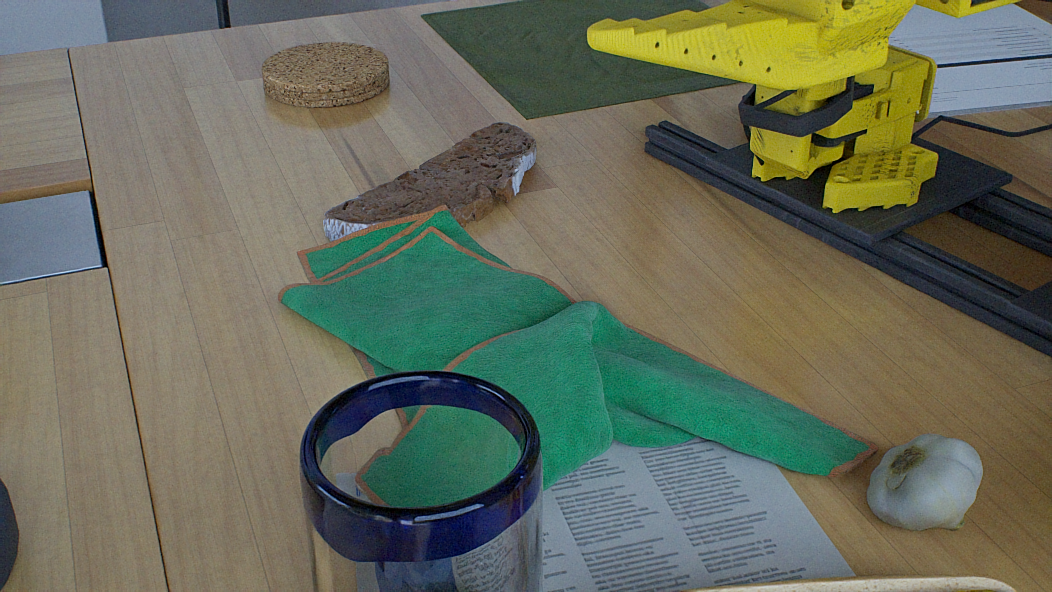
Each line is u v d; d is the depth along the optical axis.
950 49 1.018
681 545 0.514
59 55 1.030
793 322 0.665
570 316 0.600
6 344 0.650
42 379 0.622
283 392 0.611
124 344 0.651
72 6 1.922
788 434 0.560
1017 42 1.032
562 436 0.546
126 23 2.375
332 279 0.698
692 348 0.643
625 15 1.110
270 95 0.944
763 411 0.572
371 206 0.760
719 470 0.557
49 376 0.624
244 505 0.538
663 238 0.748
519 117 0.911
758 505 0.536
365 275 0.698
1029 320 0.624
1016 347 0.643
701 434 0.561
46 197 0.800
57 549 0.515
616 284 0.701
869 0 0.331
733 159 0.783
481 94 0.950
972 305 0.664
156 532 0.524
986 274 0.668
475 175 0.793
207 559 0.509
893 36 1.046
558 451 0.542
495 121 0.904
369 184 0.814
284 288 0.673
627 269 0.715
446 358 0.604
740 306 0.679
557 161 0.844
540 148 0.863
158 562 0.508
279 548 0.515
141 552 0.513
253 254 0.733
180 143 0.873
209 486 0.550
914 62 0.736
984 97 0.928
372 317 0.647
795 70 0.342
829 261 0.722
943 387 0.612
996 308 0.653
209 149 0.864
